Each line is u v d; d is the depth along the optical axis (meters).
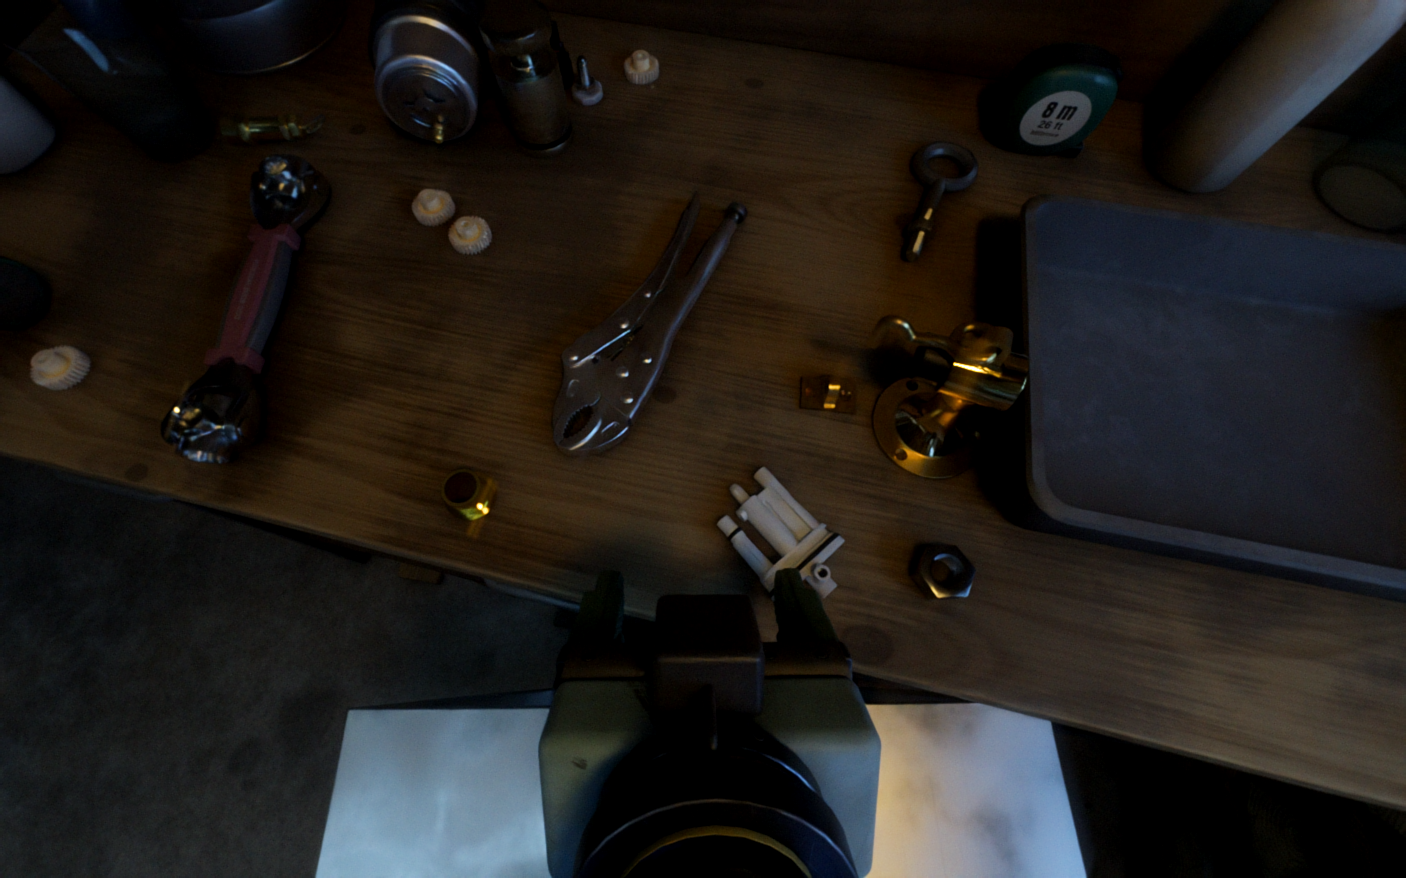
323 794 1.052
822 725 0.161
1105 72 0.425
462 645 1.150
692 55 0.542
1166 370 0.410
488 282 0.442
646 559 0.361
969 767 0.388
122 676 1.128
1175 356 0.414
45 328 0.426
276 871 1.008
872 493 0.378
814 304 0.434
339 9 0.554
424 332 0.425
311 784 1.058
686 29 0.552
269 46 0.515
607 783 0.153
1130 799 1.051
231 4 0.480
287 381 0.409
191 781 1.060
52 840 1.025
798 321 0.428
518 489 0.379
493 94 0.522
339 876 0.365
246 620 1.168
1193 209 0.471
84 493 1.271
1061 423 0.394
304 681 1.124
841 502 0.376
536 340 0.422
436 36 0.434
